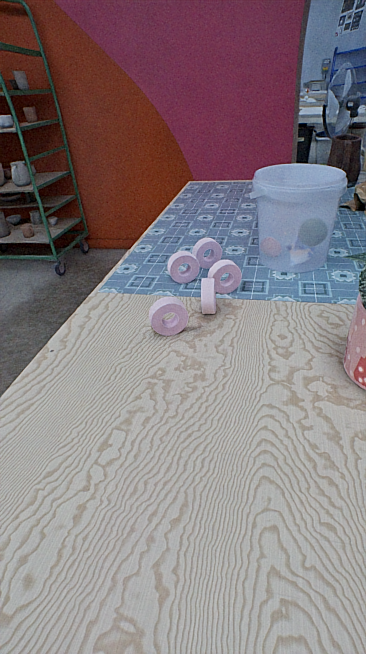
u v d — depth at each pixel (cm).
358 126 526.1
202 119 264.6
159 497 41.1
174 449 46.2
